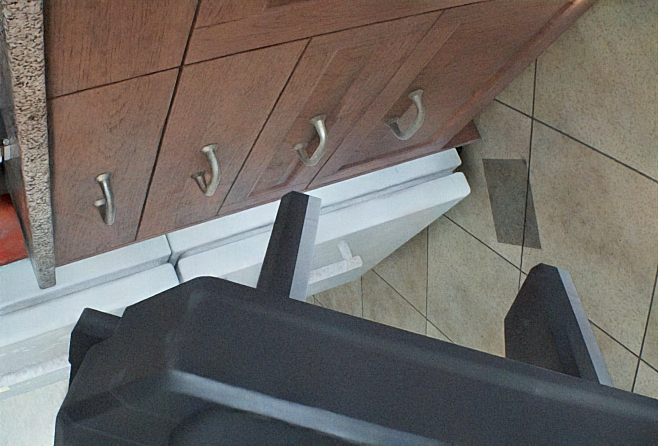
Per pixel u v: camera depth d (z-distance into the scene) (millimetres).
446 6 908
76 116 824
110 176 1019
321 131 1114
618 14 1169
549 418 117
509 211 1591
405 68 1058
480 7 946
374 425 108
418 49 1008
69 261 1333
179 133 980
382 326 125
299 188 1448
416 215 1621
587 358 153
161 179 1118
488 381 121
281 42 842
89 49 705
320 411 108
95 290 1374
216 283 124
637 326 1337
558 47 1317
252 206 1445
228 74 870
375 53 986
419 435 108
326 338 120
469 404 116
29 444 2554
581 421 118
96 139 901
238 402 107
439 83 1175
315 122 1115
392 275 2158
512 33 1079
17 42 591
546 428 115
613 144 1268
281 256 157
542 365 162
